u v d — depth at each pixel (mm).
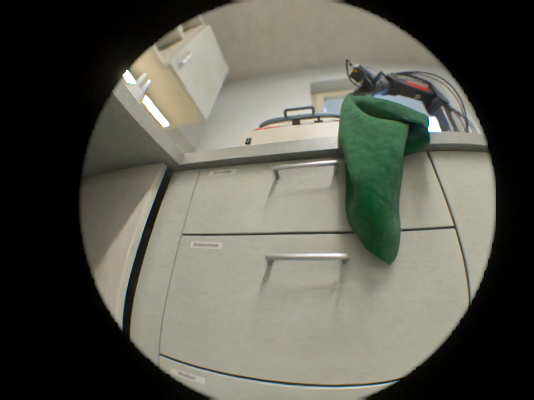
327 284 292
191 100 906
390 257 274
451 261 270
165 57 735
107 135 350
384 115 388
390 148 293
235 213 383
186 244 369
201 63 956
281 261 322
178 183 455
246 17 1290
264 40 1476
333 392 219
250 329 279
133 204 396
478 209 296
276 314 284
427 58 1441
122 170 467
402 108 348
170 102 907
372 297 271
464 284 248
